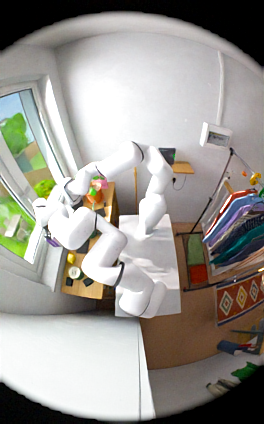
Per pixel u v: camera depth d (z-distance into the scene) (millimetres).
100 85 623
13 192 539
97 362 162
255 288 1091
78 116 844
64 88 603
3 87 184
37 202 539
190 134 913
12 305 332
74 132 970
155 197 596
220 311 1109
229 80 322
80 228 363
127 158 456
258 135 626
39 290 552
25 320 304
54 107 629
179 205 1726
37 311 480
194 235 1782
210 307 1198
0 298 281
